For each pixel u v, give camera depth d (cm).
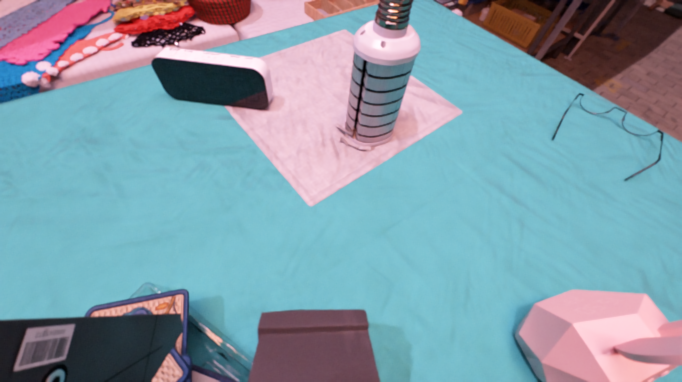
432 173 39.7
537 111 49.5
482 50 59.8
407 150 41.8
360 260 31.7
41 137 38.1
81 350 8.2
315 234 33.1
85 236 30.9
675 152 46.1
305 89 47.9
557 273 32.7
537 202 38.2
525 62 58.4
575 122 48.5
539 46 210.7
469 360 27.0
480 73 54.8
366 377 5.3
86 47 72.0
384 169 39.4
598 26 246.1
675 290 32.6
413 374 26.0
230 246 31.5
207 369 22.2
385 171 39.3
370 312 28.7
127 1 81.7
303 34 58.0
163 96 44.4
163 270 29.5
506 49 60.8
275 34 57.2
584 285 32.1
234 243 31.7
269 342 6.0
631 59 246.4
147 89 45.0
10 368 6.3
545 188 39.7
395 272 31.3
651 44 265.8
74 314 26.6
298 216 34.3
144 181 35.4
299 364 5.5
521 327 26.5
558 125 44.7
